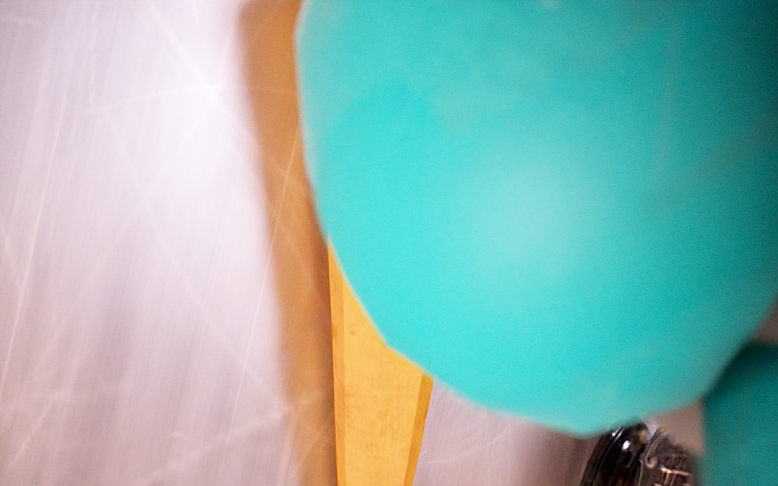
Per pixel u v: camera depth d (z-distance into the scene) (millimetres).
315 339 140
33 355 100
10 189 93
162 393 116
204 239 117
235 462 130
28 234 96
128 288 108
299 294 134
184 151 111
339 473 146
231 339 125
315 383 142
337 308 131
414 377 130
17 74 91
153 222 109
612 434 253
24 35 91
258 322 128
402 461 137
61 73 95
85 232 102
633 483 226
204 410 123
